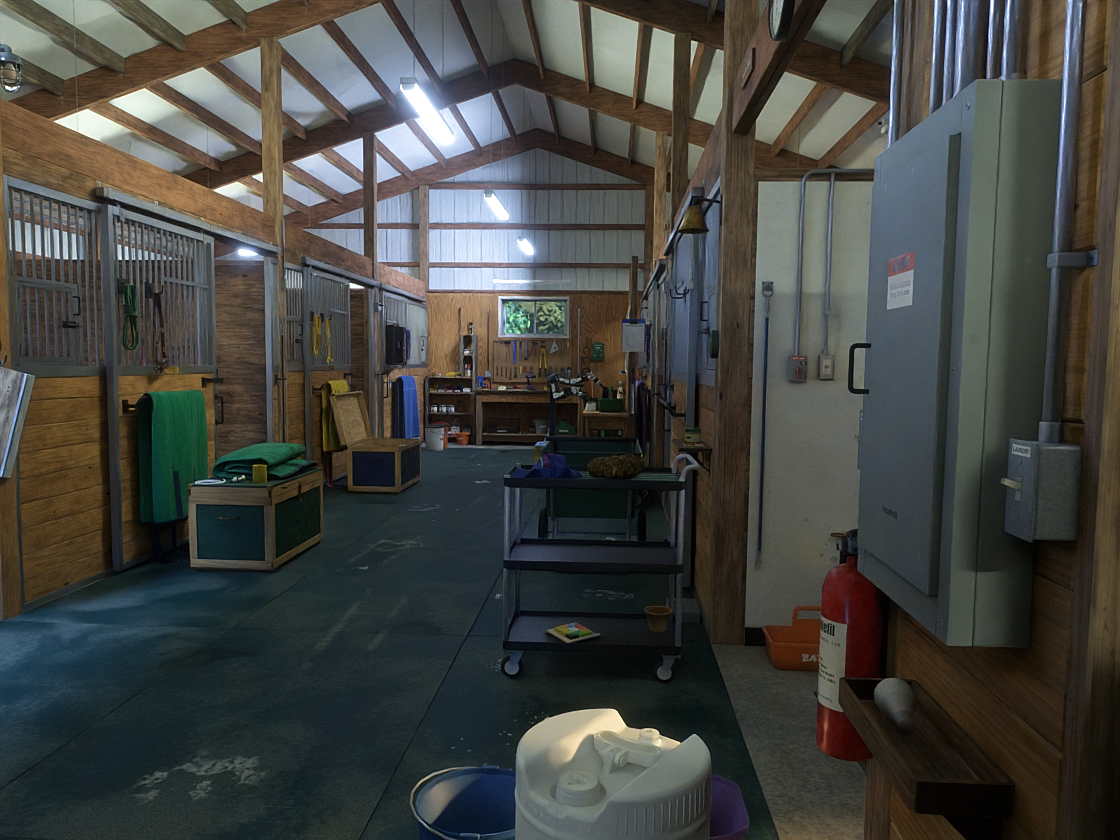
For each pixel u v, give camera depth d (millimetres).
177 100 8507
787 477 3925
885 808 1484
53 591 4623
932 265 1022
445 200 13807
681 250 5588
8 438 4120
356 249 13962
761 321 3873
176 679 3488
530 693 3387
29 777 2662
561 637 3586
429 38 9140
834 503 3922
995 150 941
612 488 3426
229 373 7733
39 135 4475
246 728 3034
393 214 13877
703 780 1406
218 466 5468
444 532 6550
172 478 5400
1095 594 861
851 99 8141
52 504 4604
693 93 9479
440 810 2071
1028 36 1016
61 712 3150
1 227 4167
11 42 6830
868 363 1270
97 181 4941
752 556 3965
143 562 5472
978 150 942
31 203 4418
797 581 3962
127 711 3167
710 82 8970
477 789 2121
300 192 12953
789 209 3824
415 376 13076
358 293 10720
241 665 3656
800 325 3864
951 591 985
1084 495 879
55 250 10310
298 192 12923
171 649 3846
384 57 9252
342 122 10584
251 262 7636
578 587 4994
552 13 8590
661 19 7276
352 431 8791
